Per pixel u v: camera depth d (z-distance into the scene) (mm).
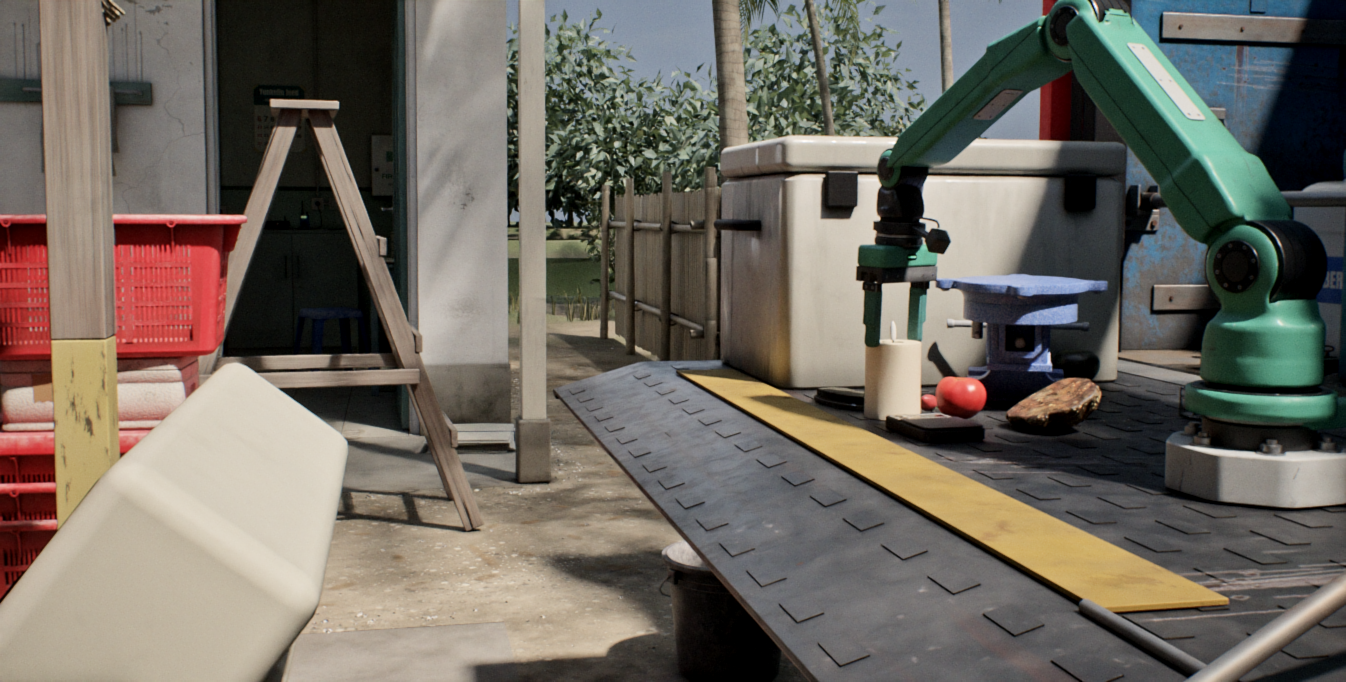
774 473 1444
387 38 9488
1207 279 1310
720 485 1456
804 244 2027
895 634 944
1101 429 1688
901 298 2068
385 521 4364
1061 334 2133
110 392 2287
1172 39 2657
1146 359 2515
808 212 2024
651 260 9211
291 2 9327
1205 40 2674
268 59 9322
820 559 1138
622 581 3671
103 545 359
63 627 358
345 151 9484
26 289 2932
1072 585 952
